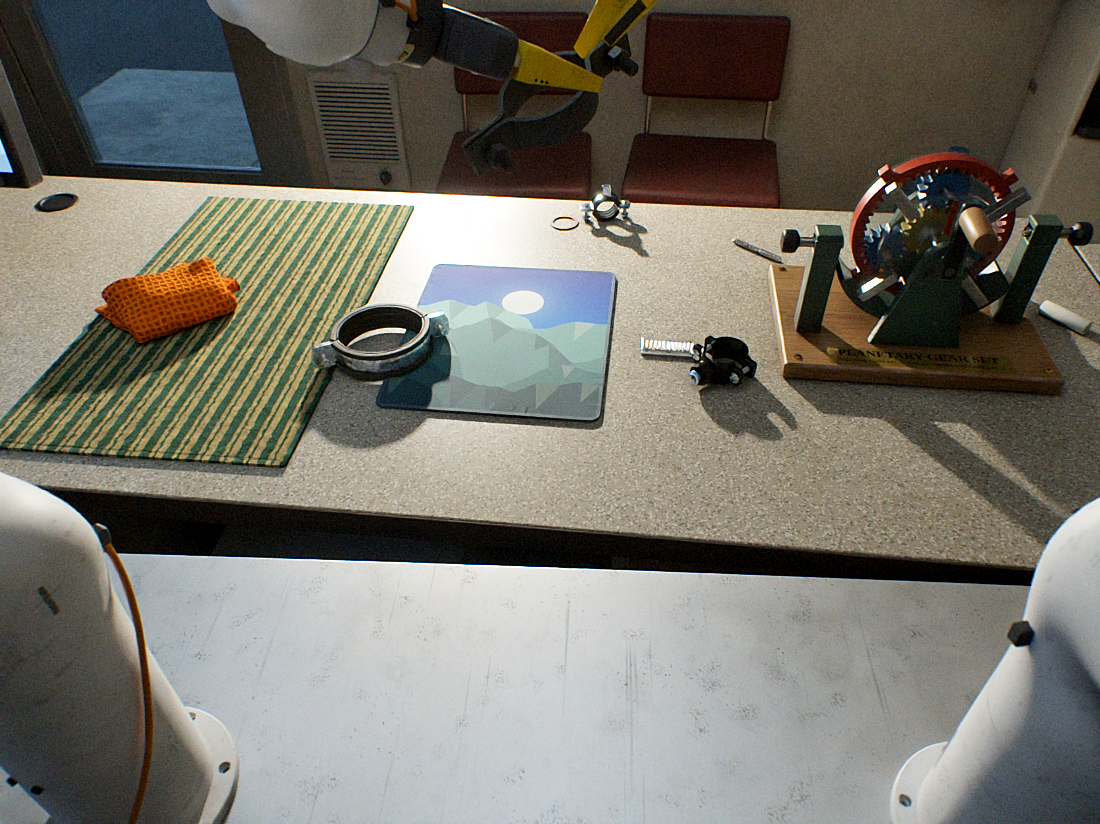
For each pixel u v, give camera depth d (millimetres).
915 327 920
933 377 904
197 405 903
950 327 914
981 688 646
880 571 751
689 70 2452
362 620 700
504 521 775
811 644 677
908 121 2556
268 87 2714
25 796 594
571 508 786
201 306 1003
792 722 626
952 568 736
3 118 1002
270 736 624
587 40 667
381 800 586
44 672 418
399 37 606
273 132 2831
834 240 876
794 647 675
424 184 2894
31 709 428
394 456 844
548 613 703
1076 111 2174
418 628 694
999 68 2426
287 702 645
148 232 1206
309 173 2912
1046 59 2349
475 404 898
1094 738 410
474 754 611
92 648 442
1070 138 2219
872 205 894
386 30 598
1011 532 757
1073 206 2339
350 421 886
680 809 579
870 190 897
